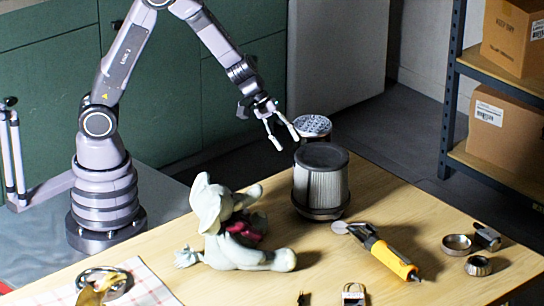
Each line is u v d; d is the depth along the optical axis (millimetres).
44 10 3799
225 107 4488
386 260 2773
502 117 4287
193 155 4575
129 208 3035
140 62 4135
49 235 3116
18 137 2792
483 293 2722
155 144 4330
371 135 4804
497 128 4321
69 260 3023
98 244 3021
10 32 3750
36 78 3880
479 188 4476
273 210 3003
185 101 4344
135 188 3044
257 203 3030
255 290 2725
